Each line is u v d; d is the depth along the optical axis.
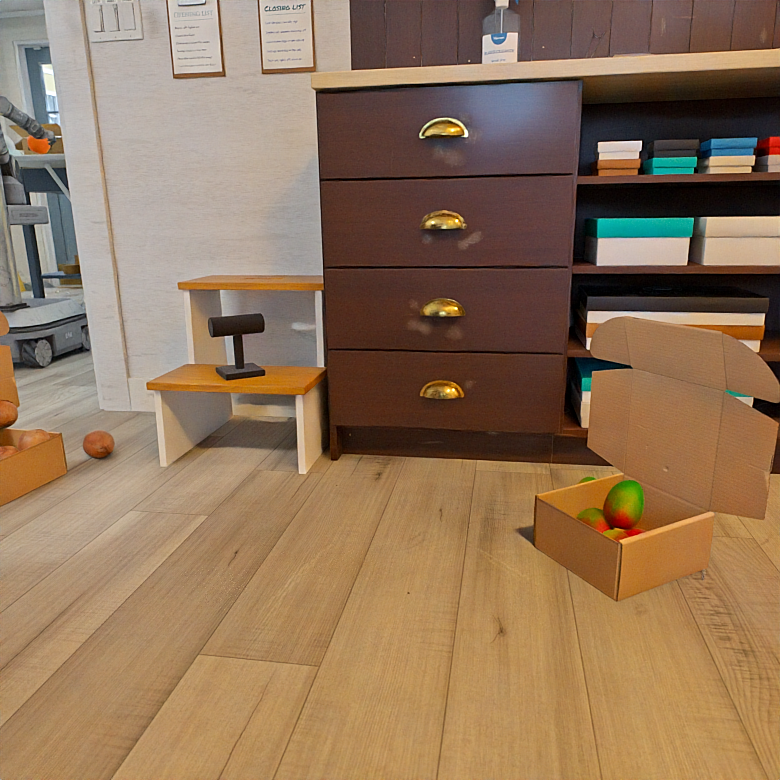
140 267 1.996
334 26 1.727
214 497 1.458
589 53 1.642
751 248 1.403
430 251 1.470
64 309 2.900
